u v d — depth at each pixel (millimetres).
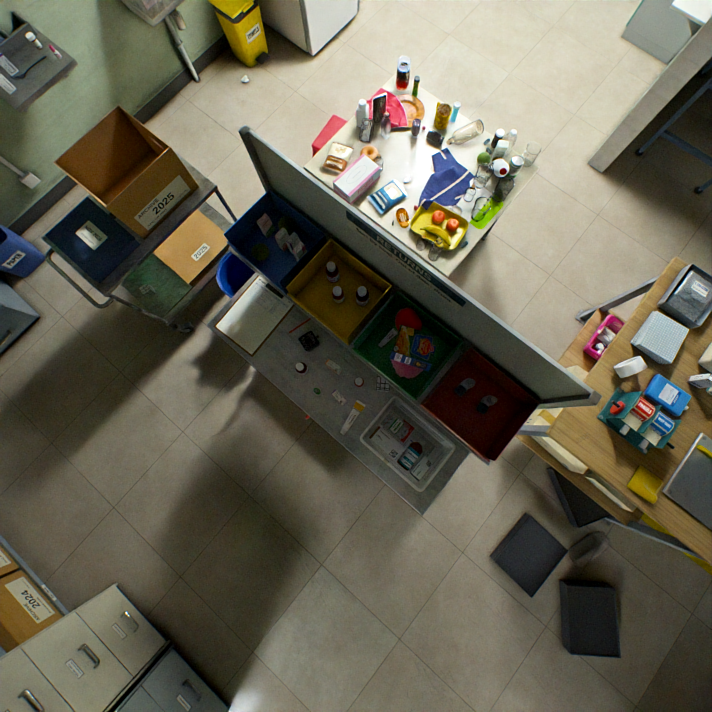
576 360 2231
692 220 2643
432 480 1496
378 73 2940
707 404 1600
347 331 1331
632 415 1508
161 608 2187
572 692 2071
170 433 2393
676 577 2180
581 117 2830
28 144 2378
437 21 3036
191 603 2190
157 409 2425
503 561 2136
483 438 1248
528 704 2062
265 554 2238
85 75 2378
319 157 1946
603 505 2064
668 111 2830
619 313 2512
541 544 2151
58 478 2346
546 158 2763
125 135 1739
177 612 2181
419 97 2013
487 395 1277
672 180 2710
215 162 2797
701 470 1534
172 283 2336
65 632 1754
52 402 2445
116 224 1760
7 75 1936
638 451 1565
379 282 1286
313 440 2371
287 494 2306
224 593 2198
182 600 2194
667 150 2761
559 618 2146
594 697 2064
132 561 2241
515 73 2921
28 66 1946
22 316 2417
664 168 2731
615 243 2616
